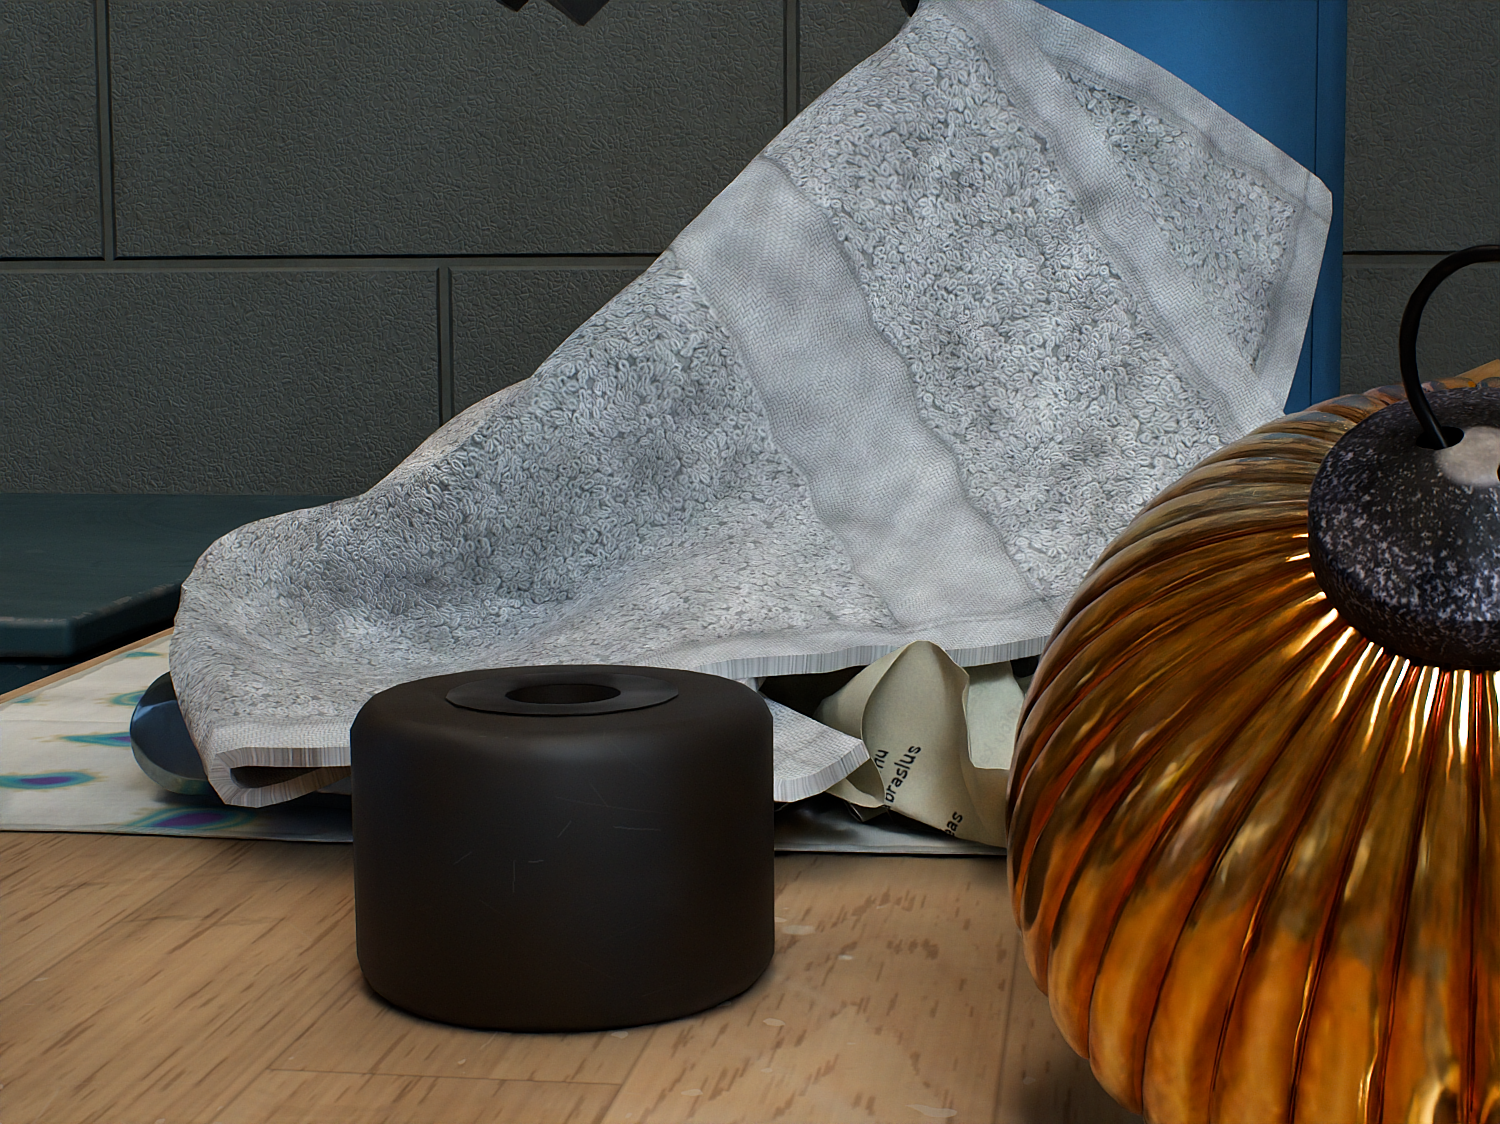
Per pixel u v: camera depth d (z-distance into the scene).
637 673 0.343
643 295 0.435
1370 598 0.216
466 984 0.303
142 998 0.319
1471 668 0.216
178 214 1.365
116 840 0.408
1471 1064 0.214
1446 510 0.215
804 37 1.309
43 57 1.363
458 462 0.427
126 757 0.472
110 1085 0.285
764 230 0.439
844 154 0.444
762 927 0.321
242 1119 0.274
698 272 0.436
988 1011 0.314
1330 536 0.221
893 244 0.443
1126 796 0.232
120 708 0.525
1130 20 0.580
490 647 0.436
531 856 0.299
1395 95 1.275
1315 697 0.221
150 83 1.357
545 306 1.345
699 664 0.386
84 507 1.240
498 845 0.300
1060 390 0.442
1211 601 0.233
